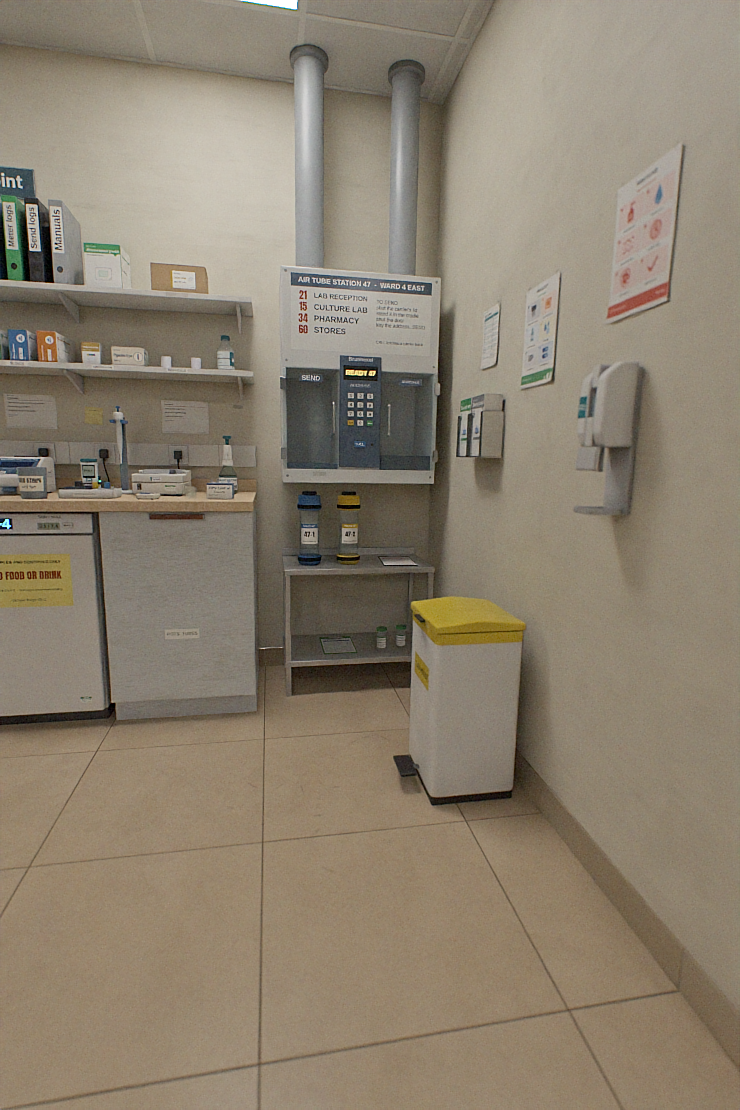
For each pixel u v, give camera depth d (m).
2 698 2.149
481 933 1.293
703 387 1.079
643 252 1.237
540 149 1.701
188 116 2.440
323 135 2.375
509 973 1.194
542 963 1.220
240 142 2.493
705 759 1.088
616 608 1.361
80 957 1.214
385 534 2.919
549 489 1.677
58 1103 0.940
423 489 2.915
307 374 2.376
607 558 1.394
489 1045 1.046
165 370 2.357
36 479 2.059
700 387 1.087
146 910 1.342
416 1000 1.130
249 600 2.255
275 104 2.492
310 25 2.161
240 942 1.258
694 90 1.091
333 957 1.224
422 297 2.419
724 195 1.023
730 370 1.016
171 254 2.519
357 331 2.394
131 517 2.120
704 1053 1.038
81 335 2.508
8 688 2.147
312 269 2.320
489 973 1.193
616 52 1.329
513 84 1.878
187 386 2.624
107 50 2.314
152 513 2.131
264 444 2.732
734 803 1.021
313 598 2.908
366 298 2.378
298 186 2.378
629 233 1.284
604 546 1.406
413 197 2.454
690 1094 0.970
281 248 2.597
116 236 2.467
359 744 2.139
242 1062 1.009
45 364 2.273
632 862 1.314
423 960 1.221
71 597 2.132
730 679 1.026
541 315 1.700
